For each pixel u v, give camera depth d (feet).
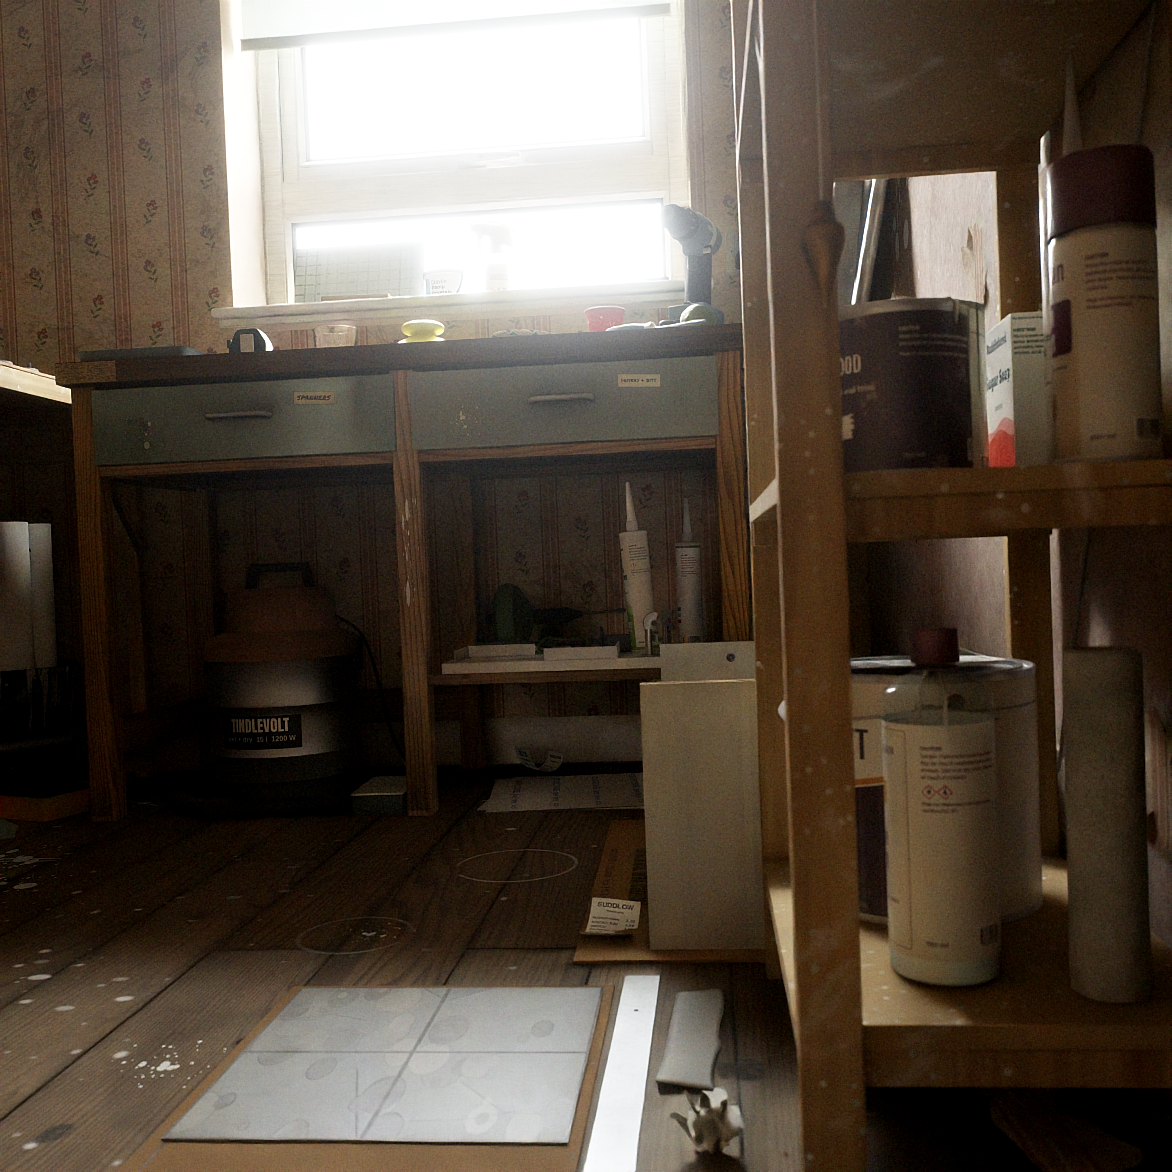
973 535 3.628
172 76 8.282
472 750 7.941
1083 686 2.475
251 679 6.798
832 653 2.337
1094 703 2.462
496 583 8.140
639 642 6.652
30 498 8.456
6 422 8.283
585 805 6.505
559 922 4.464
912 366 2.596
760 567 3.744
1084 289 2.398
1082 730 2.480
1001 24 2.796
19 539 7.305
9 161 8.413
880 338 2.613
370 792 6.553
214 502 8.188
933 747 2.574
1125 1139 2.674
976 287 4.583
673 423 6.297
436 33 8.336
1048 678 3.666
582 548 8.076
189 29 8.262
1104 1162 2.525
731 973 3.953
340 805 6.537
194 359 6.454
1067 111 2.873
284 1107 2.966
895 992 2.586
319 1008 3.631
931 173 3.639
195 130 8.275
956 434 2.627
